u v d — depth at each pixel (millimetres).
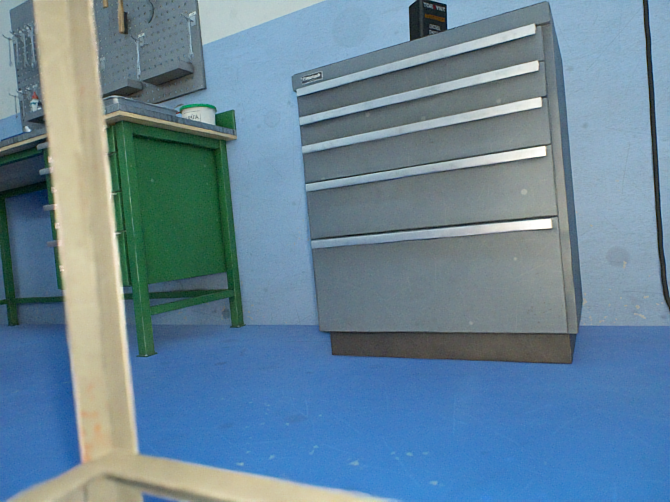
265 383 1258
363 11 1864
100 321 403
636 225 1483
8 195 2990
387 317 1343
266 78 2096
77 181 395
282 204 2097
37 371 1661
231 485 323
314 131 1417
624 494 615
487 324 1215
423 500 645
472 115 1172
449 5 1709
